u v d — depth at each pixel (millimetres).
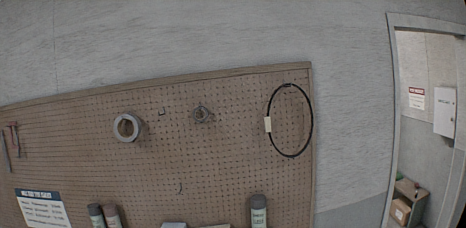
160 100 1054
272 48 1039
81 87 1092
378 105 1041
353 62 1026
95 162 1099
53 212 1148
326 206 1107
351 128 1060
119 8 1046
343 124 1059
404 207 2105
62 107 1078
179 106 1053
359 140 1064
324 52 1029
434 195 1720
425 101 1995
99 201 1122
